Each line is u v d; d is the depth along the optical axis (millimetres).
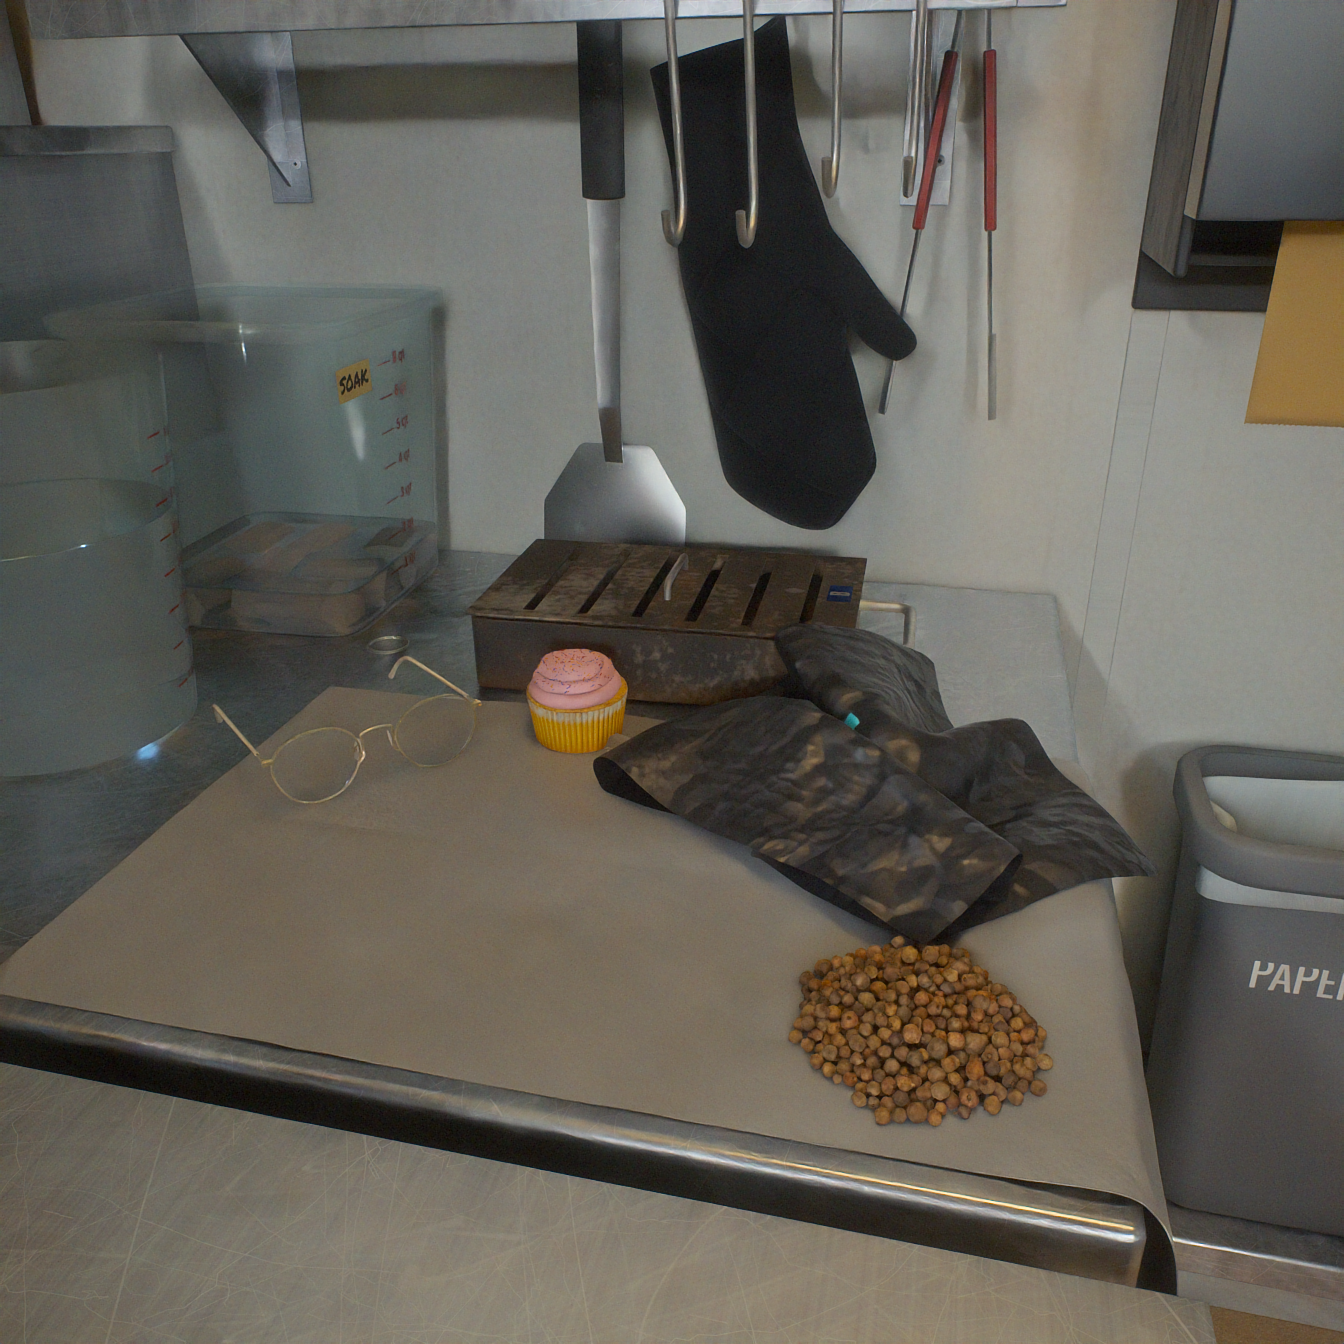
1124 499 911
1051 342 879
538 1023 490
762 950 530
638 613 896
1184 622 942
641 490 965
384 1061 470
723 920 550
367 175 951
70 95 984
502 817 633
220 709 703
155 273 978
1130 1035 489
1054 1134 431
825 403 869
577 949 533
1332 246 648
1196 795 880
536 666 770
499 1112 448
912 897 529
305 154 953
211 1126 442
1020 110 820
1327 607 910
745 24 648
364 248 977
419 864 594
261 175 973
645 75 869
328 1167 424
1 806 654
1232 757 941
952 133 833
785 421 881
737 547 1008
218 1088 479
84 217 894
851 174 864
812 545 991
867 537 976
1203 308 836
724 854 600
